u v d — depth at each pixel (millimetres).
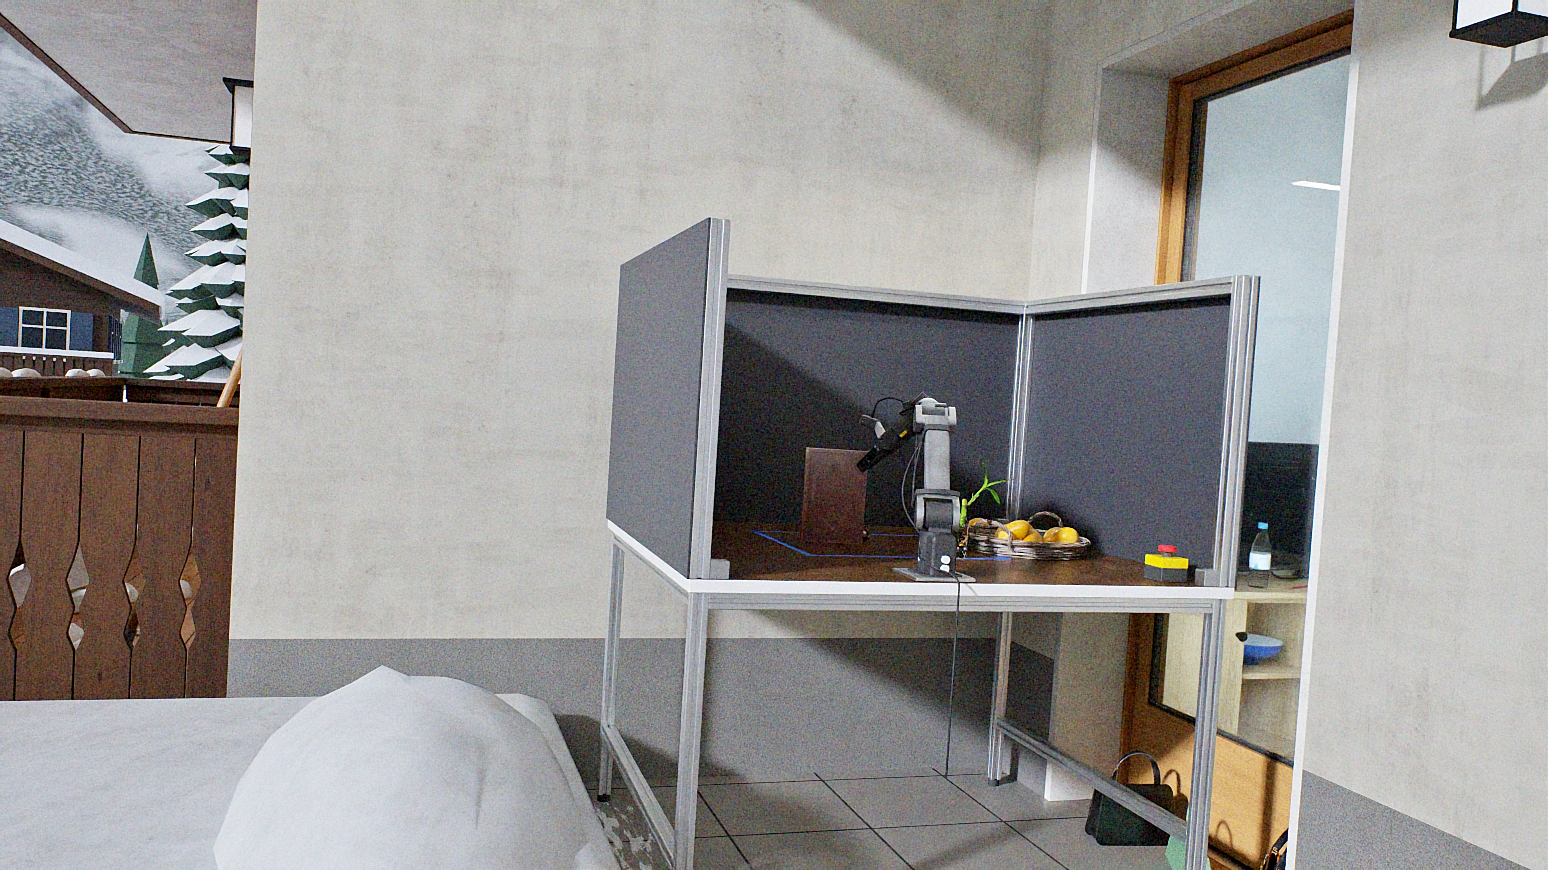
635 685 3484
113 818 2185
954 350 3568
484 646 3348
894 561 2755
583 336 3383
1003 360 3617
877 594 2423
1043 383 3534
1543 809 2023
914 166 3654
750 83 3486
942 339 3555
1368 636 2405
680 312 2477
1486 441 2164
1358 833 2405
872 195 3619
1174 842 3075
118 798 2285
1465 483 2203
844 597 2413
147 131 7765
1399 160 2387
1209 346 2800
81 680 3318
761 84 3496
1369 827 2379
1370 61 2473
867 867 2943
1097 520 3221
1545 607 2038
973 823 3303
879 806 3395
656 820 2575
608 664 3272
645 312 2863
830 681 3666
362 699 2259
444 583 3306
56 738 2617
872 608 2432
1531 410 2081
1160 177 3527
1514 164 2136
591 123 3356
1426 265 2311
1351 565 2456
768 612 3594
